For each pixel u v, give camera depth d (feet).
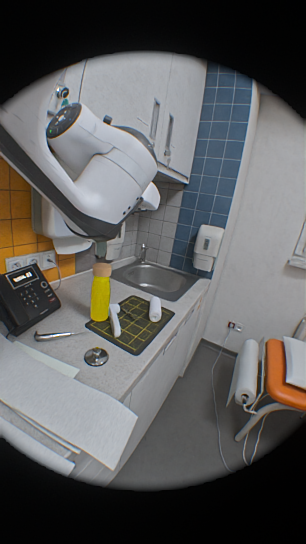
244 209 4.767
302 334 4.323
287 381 2.793
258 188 4.477
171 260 4.281
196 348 5.779
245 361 3.772
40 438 0.976
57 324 2.007
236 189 3.471
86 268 3.427
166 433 3.543
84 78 1.221
